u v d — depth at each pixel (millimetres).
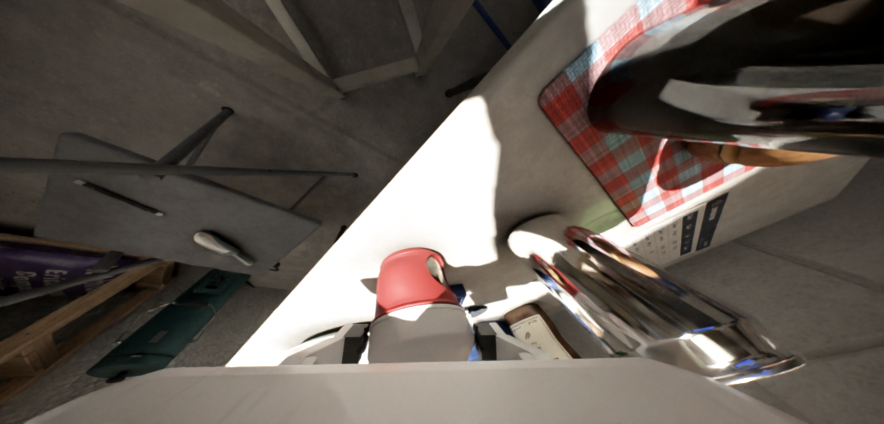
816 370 225
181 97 540
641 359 70
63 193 307
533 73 88
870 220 250
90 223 349
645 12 78
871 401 200
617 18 79
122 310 815
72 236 359
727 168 164
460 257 188
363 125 678
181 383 55
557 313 446
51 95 492
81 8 414
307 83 367
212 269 992
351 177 808
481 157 114
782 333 251
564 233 129
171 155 319
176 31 459
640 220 200
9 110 497
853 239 251
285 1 458
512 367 64
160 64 490
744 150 105
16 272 632
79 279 358
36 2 399
